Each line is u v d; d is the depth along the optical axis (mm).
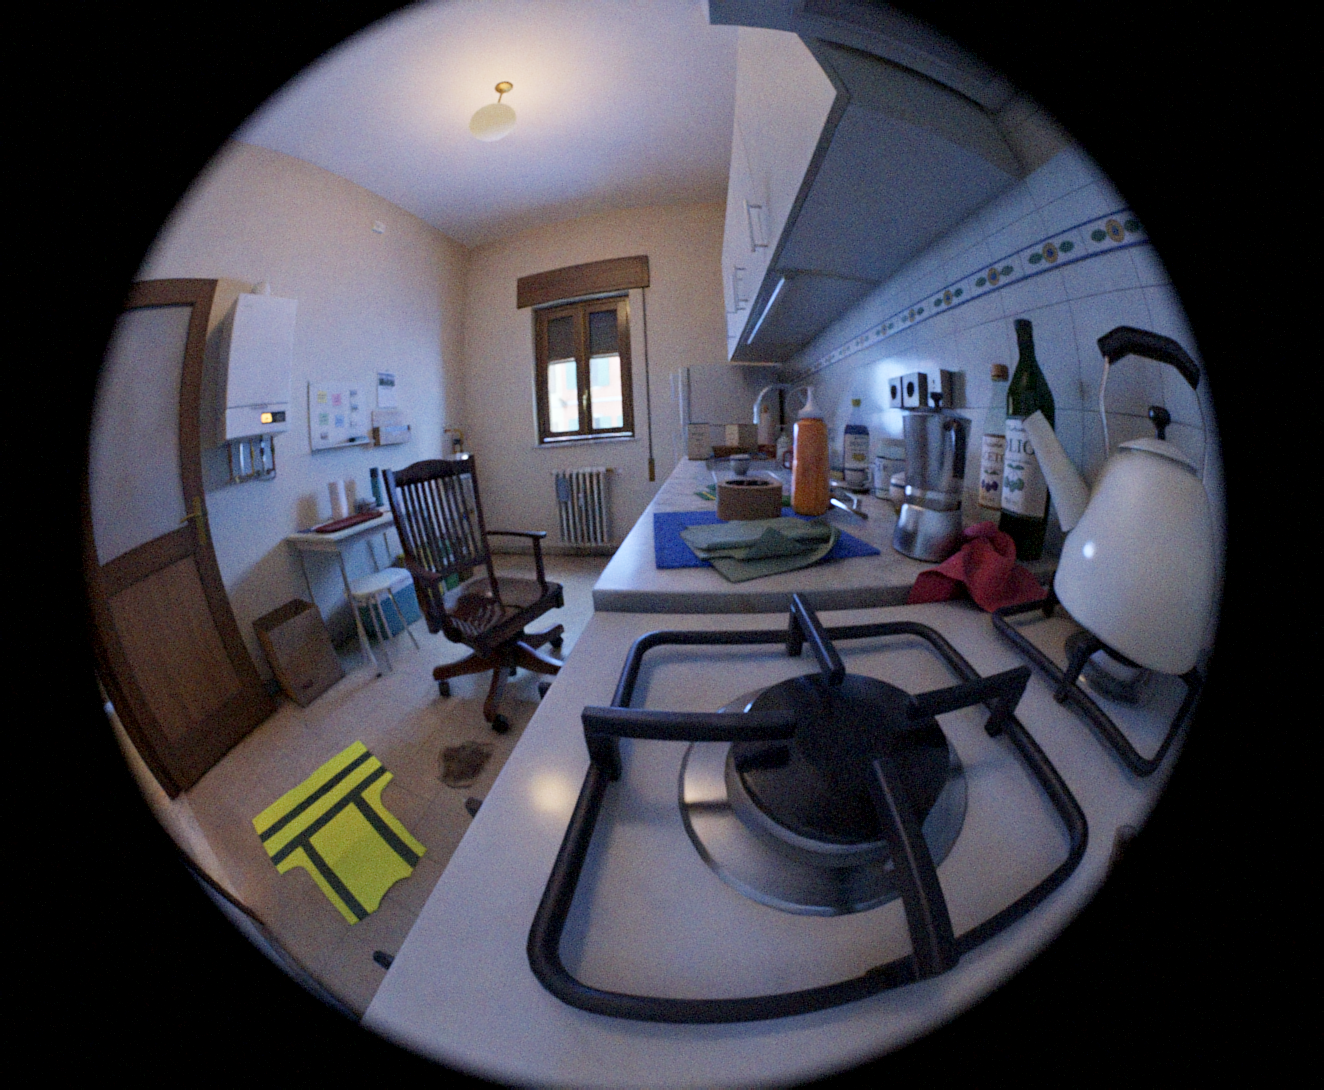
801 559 331
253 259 557
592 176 1779
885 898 53
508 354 2793
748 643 216
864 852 76
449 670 1315
